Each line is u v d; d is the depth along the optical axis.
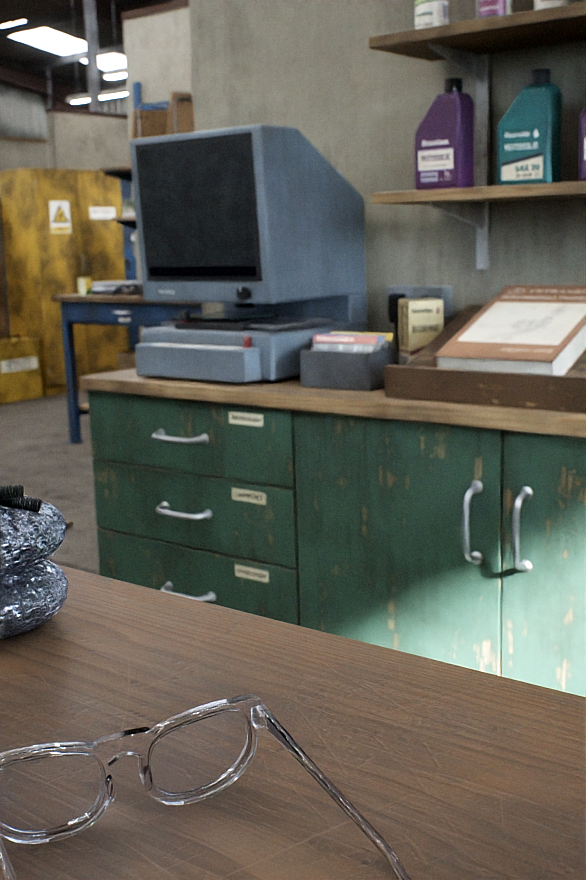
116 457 2.414
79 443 6.522
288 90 2.522
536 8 1.973
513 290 2.087
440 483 1.891
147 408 2.325
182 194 2.255
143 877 0.418
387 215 2.409
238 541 2.220
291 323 2.272
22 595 0.673
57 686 0.603
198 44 2.669
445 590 1.921
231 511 2.219
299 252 2.224
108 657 0.644
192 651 0.649
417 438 1.906
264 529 2.169
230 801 0.474
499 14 1.996
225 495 2.222
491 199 2.034
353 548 2.036
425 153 2.122
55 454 6.201
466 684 0.590
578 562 1.751
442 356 1.910
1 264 8.666
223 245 2.215
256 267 2.174
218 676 0.611
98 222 8.819
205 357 2.228
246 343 2.210
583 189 1.859
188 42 6.463
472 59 2.159
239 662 0.630
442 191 2.031
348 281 2.371
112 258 8.975
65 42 20.010
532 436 1.766
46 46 20.328
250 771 0.500
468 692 0.579
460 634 1.917
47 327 8.503
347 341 2.116
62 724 0.555
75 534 4.476
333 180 2.294
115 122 13.681
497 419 1.787
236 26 2.586
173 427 2.285
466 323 2.120
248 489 2.179
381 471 1.966
